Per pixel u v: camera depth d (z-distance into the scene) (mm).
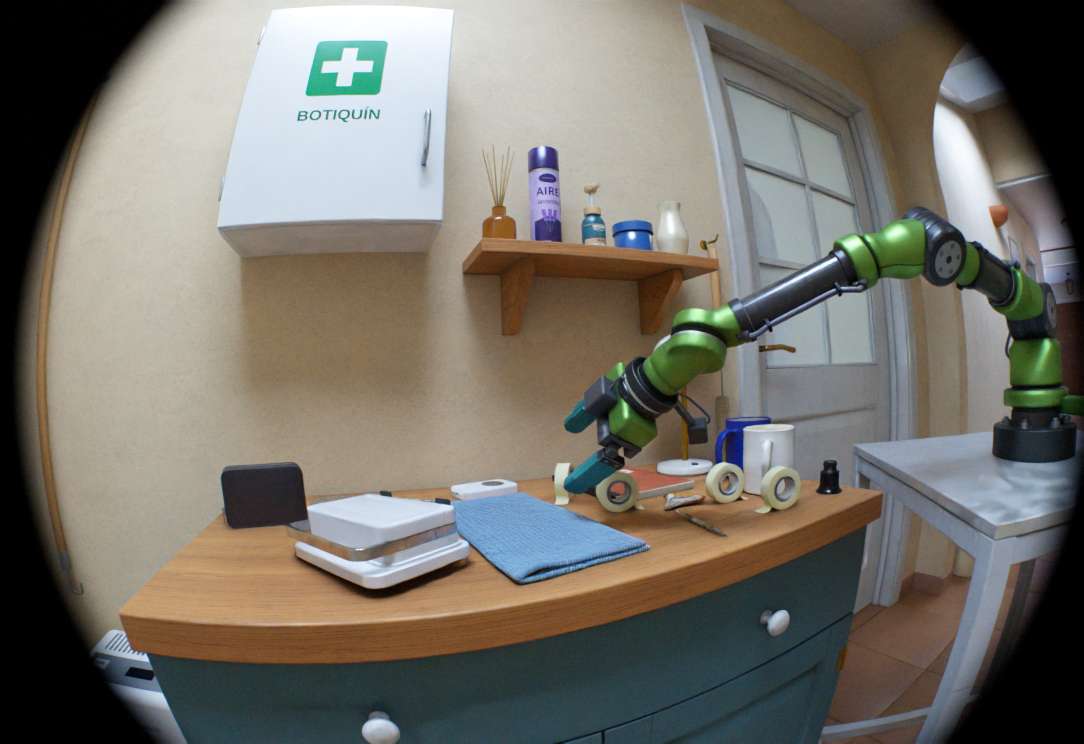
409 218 670
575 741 404
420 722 349
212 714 273
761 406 1232
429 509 439
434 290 846
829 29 1426
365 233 697
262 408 729
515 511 626
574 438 938
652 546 484
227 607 299
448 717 359
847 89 1404
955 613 1186
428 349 841
